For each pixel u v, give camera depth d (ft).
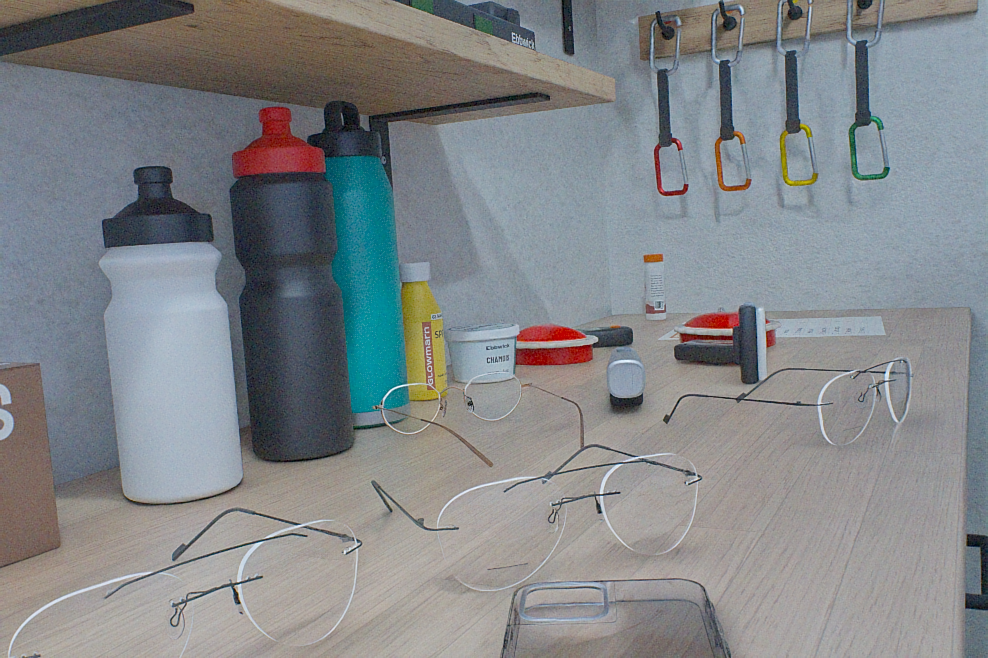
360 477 2.008
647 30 5.075
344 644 1.172
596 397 2.779
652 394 2.768
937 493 1.631
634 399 2.602
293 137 2.189
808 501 1.634
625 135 5.267
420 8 2.291
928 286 4.667
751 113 4.947
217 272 2.605
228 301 2.642
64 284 2.166
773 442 2.079
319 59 2.221
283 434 2.172
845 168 4.773
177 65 2.183
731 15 4.870
